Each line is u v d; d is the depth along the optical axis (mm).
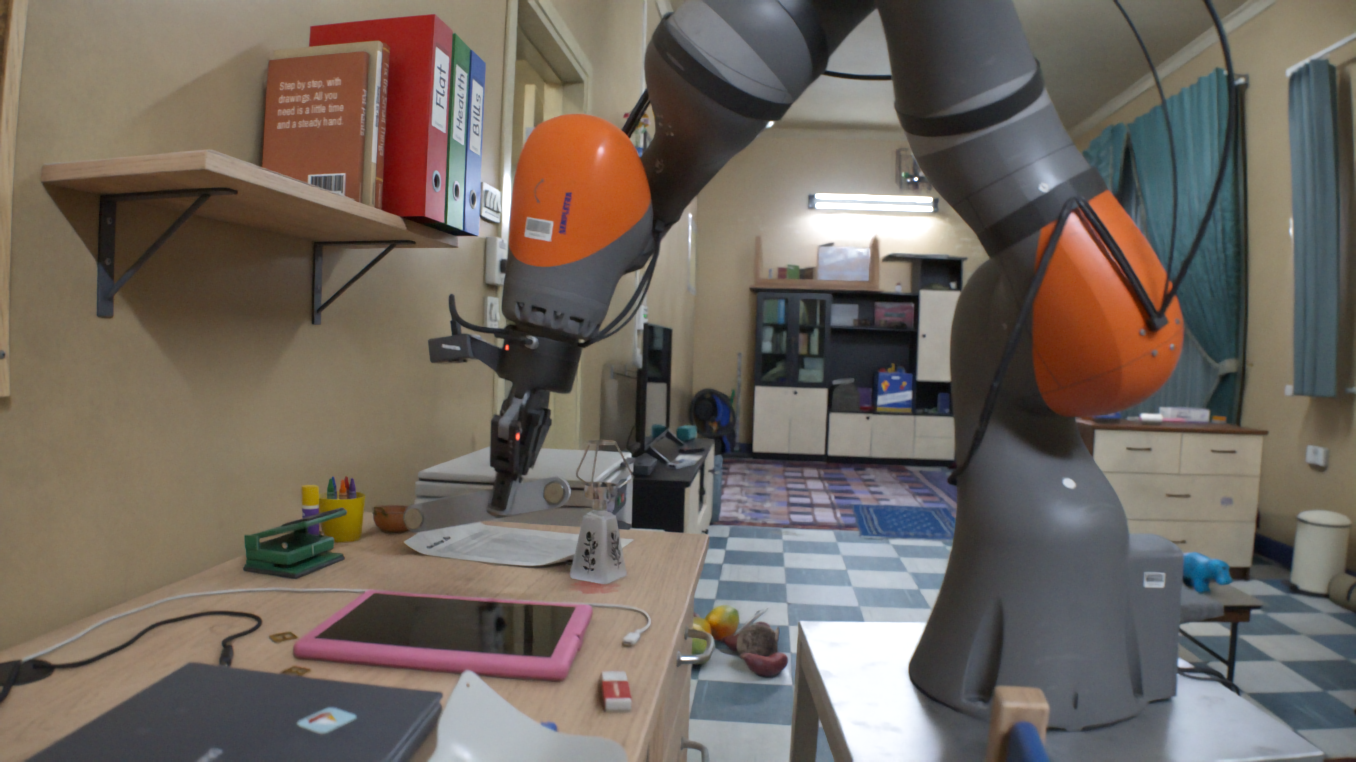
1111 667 719
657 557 1211
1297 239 3732
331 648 756
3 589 726
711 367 8478
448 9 1806
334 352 1406
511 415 771
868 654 909
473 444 2132
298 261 1275
